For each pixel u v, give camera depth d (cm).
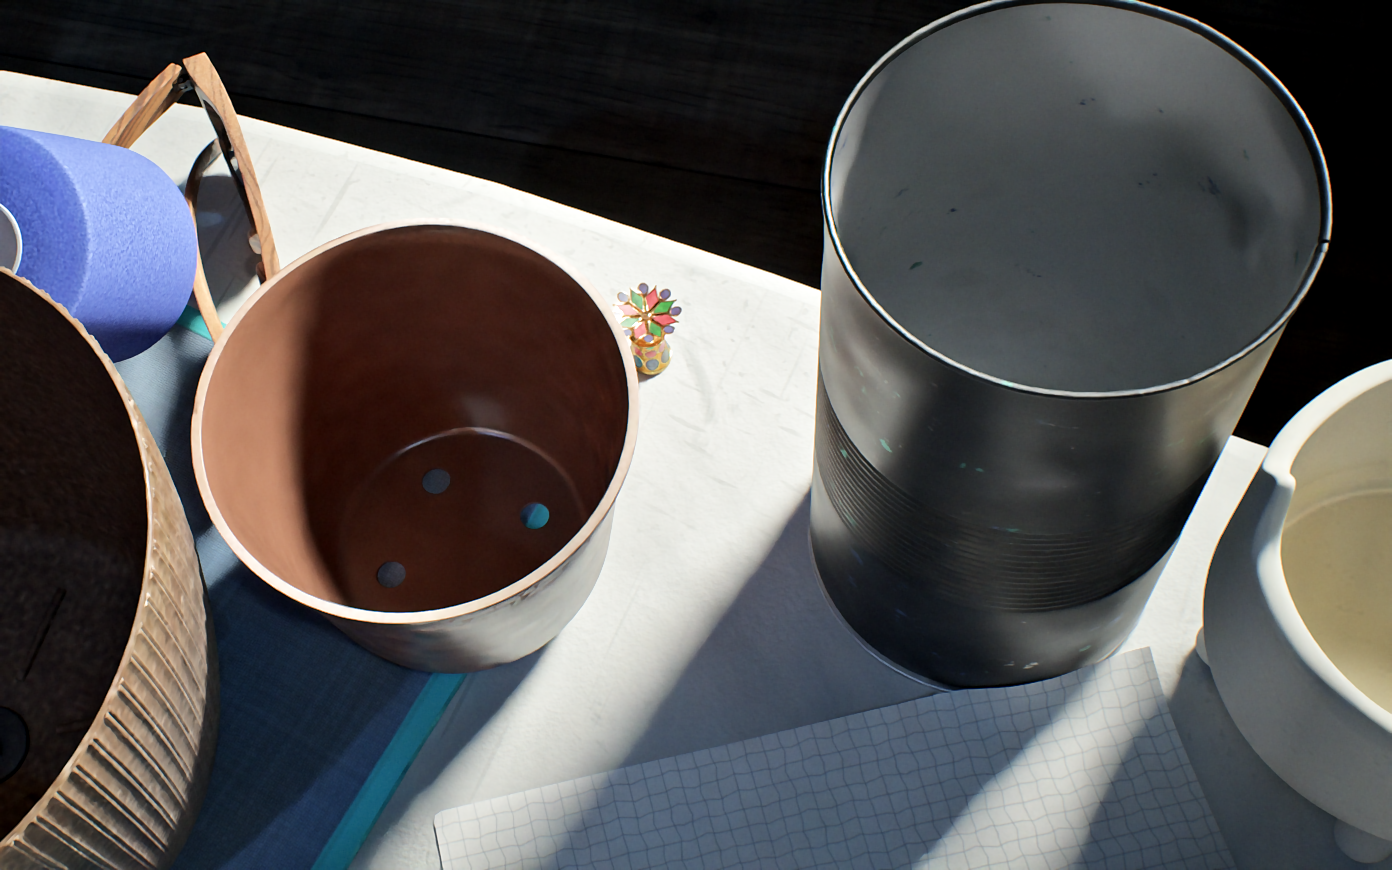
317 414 57.2
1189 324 48.5
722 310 61.9
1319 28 148.8
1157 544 46.6
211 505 49.7
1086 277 51.2
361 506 59.8
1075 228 49.5
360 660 57.7
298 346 54.8
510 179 154.2
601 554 53.4
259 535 52.5
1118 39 42.5
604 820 54.5
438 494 59.5
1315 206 38.9
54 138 55.3
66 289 53.5
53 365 51.9
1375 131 143.5
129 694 42.7
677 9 159.7
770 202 149.2
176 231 58.4
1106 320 52.2
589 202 151.9
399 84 160.7
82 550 60.1
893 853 52.5
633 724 55.8
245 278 65.6
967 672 52.8
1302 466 48.8
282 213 66.6
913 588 49.2
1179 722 53.3
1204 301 47.1
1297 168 39.9
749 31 157.4
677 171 152.0
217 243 66.5
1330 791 45.8
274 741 56.9
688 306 62.2
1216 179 43.8
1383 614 49.5
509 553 58.2
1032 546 44.4
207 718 50.7
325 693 57.4
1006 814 52.5
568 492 58.8
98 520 58.9
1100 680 53.4
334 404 57.6
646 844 54.0
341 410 58.0
